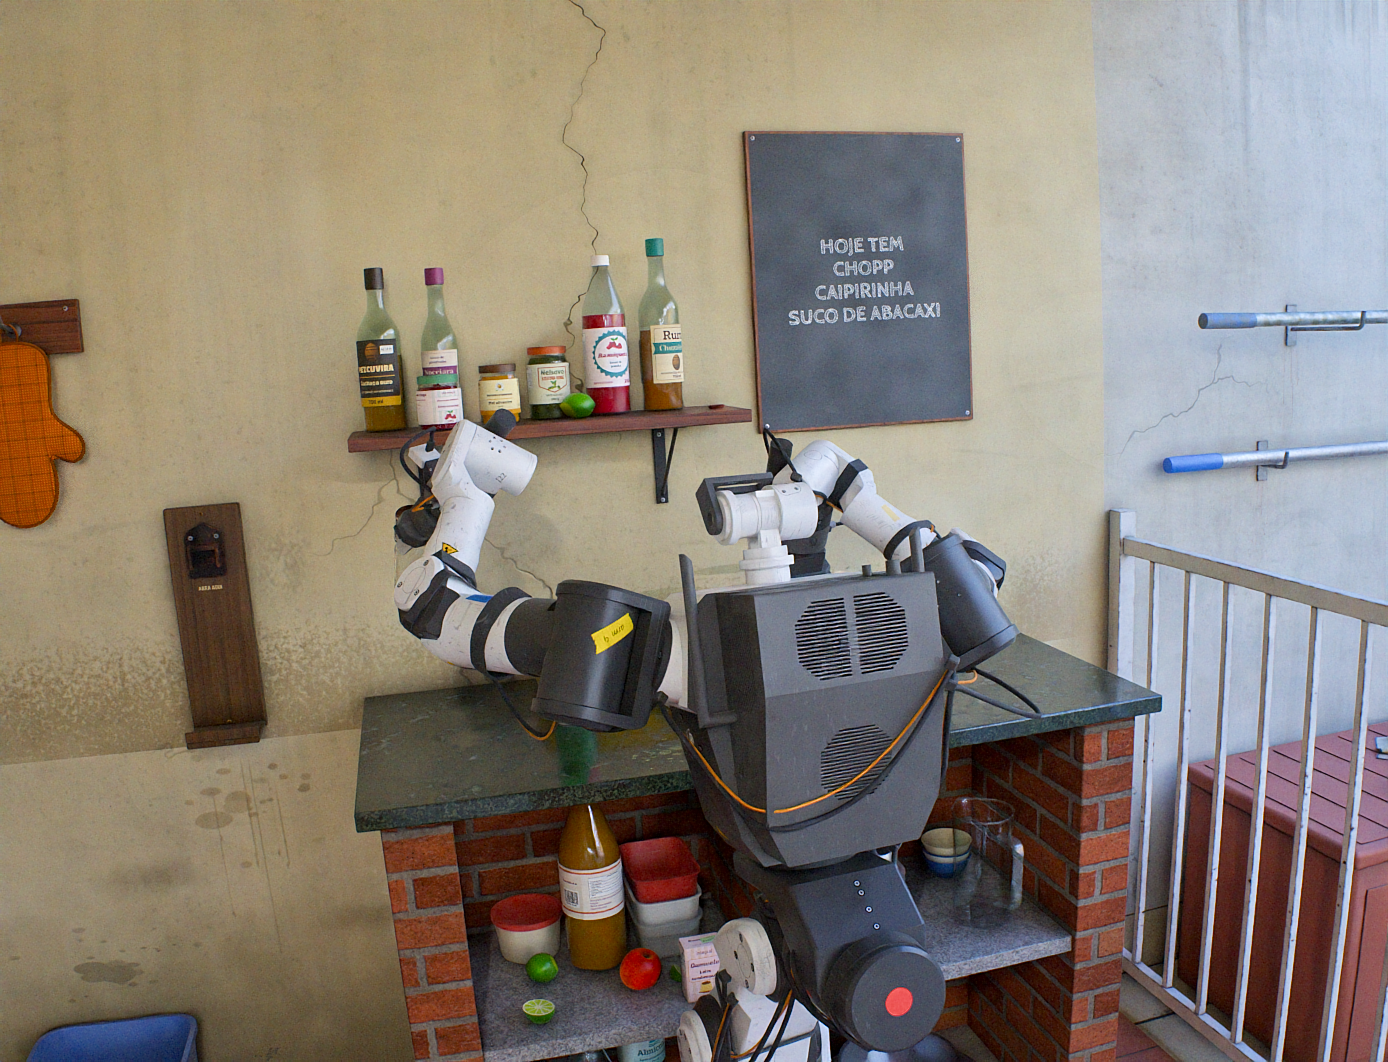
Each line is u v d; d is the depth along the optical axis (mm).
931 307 2173
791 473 1652
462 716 1897
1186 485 2396
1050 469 2306
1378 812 2098
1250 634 2502
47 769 1913
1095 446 2324
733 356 2107
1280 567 2496
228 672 1948
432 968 1589
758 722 1122
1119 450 2340
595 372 1940
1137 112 2235
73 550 1872
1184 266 2314
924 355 2185
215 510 1902
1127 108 2228
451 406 1820
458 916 1586
